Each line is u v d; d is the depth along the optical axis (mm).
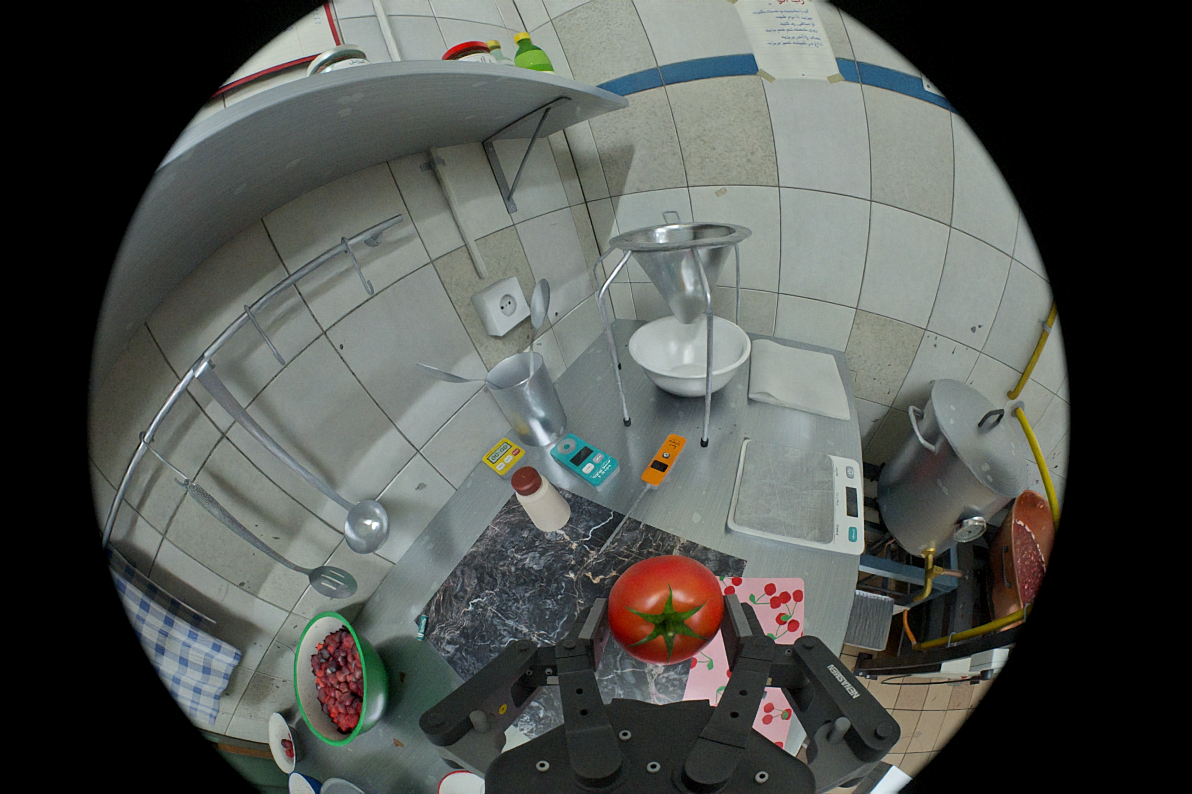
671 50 201
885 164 155
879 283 325
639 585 109
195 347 115
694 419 482
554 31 216
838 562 236
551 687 239
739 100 239
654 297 719
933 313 255
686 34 155
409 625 325
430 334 404
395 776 124
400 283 336
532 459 519
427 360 412
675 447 432
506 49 232
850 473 291
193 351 113
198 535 122
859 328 420
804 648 57
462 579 373
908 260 244
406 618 335
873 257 302
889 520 372
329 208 206
